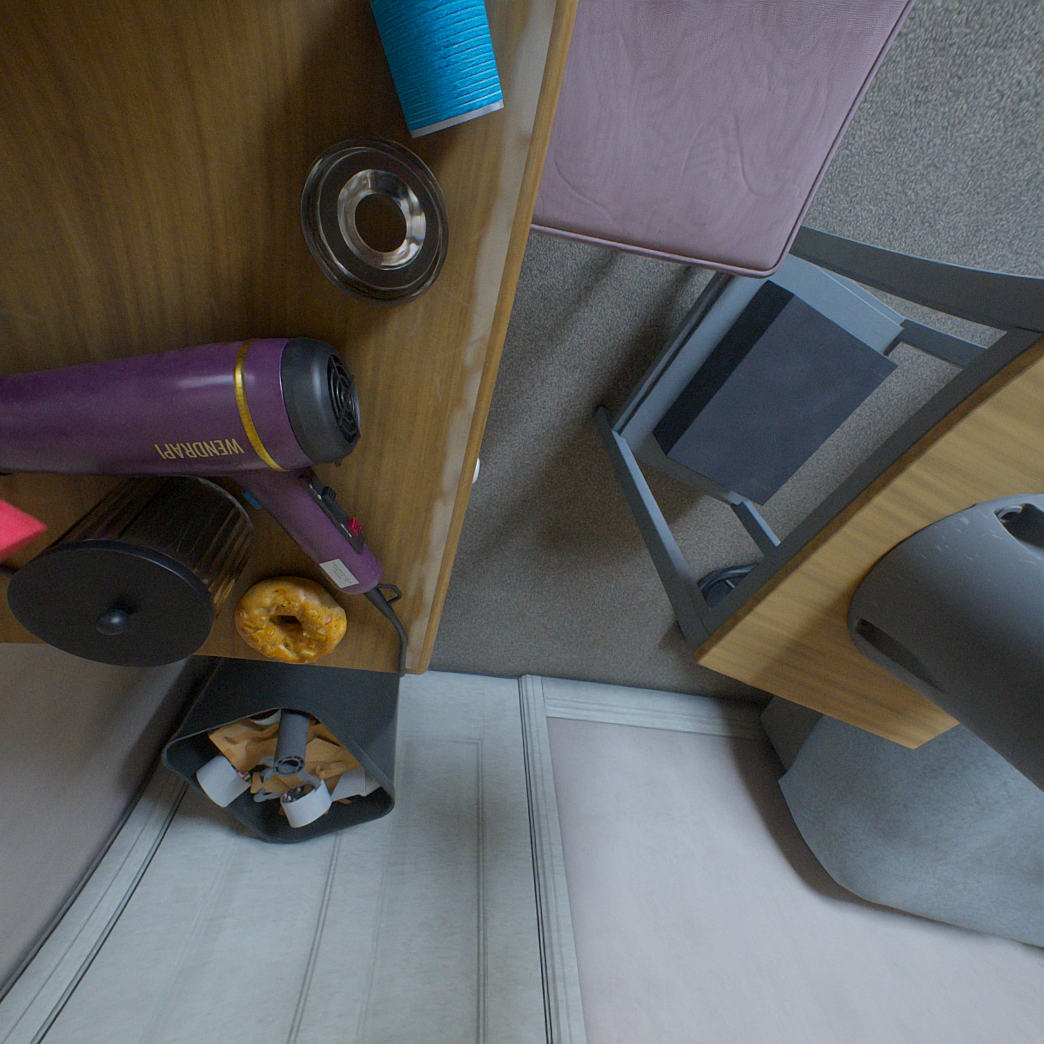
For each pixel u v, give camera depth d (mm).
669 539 835
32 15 298
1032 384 492
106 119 311
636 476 977
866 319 1020
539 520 1395
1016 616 505
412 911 1178
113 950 1062
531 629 1613
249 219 333
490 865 1279
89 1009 1020
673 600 745
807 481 1389
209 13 293
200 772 1048
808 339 926
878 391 1266
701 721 1761
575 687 1731
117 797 1148
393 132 315
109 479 419
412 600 508
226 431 323
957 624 531
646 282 1096
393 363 384
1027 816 1148
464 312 369
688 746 1684
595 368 1183
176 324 362
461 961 1137
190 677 1402
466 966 1135
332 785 1187
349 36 296
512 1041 1072
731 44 551
